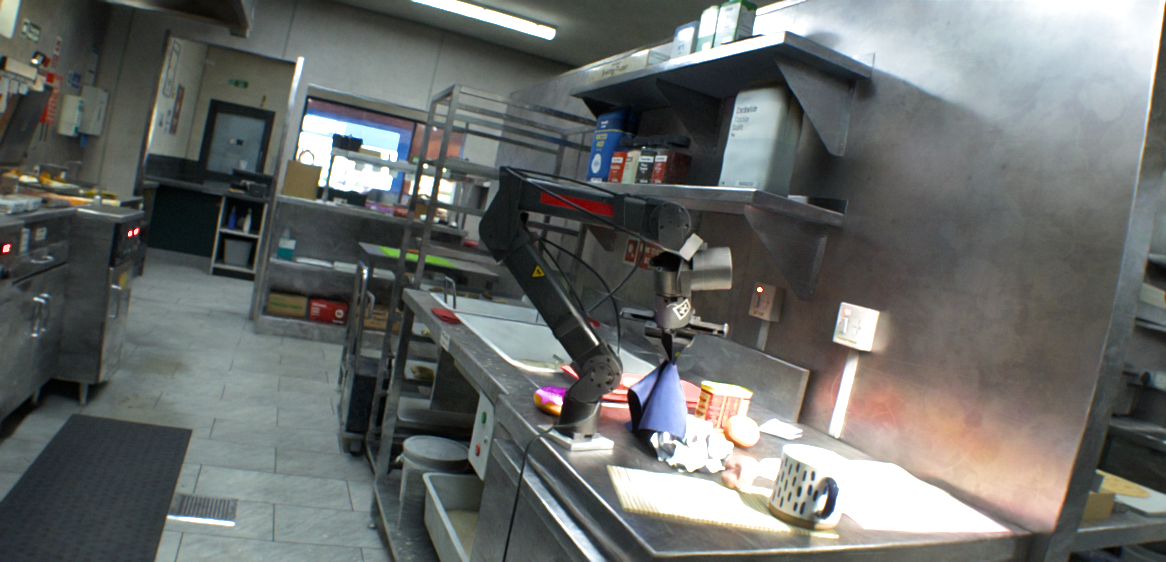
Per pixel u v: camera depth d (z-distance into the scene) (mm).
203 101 9956
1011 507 1075
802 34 1818
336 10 5481
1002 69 1225
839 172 1619
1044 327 1082
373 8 5505
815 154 1708
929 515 1028
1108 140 1013
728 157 1734
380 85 5699
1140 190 965
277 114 10386
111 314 2994
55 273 2624
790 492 892
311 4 5402
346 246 5724
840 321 1496
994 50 1246
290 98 5451
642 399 1157
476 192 6119
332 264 5637
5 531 1820
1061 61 1107
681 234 1038
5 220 1979
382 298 5889
